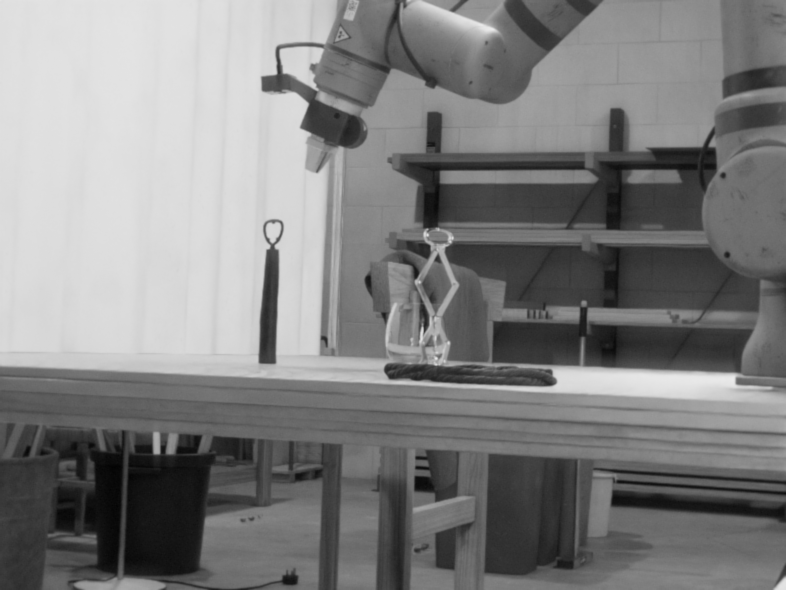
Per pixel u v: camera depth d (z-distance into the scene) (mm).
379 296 3575
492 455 5434
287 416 1497
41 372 1591
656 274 8353
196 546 5184
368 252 8955
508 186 8671
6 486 2798
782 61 1831
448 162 8278
